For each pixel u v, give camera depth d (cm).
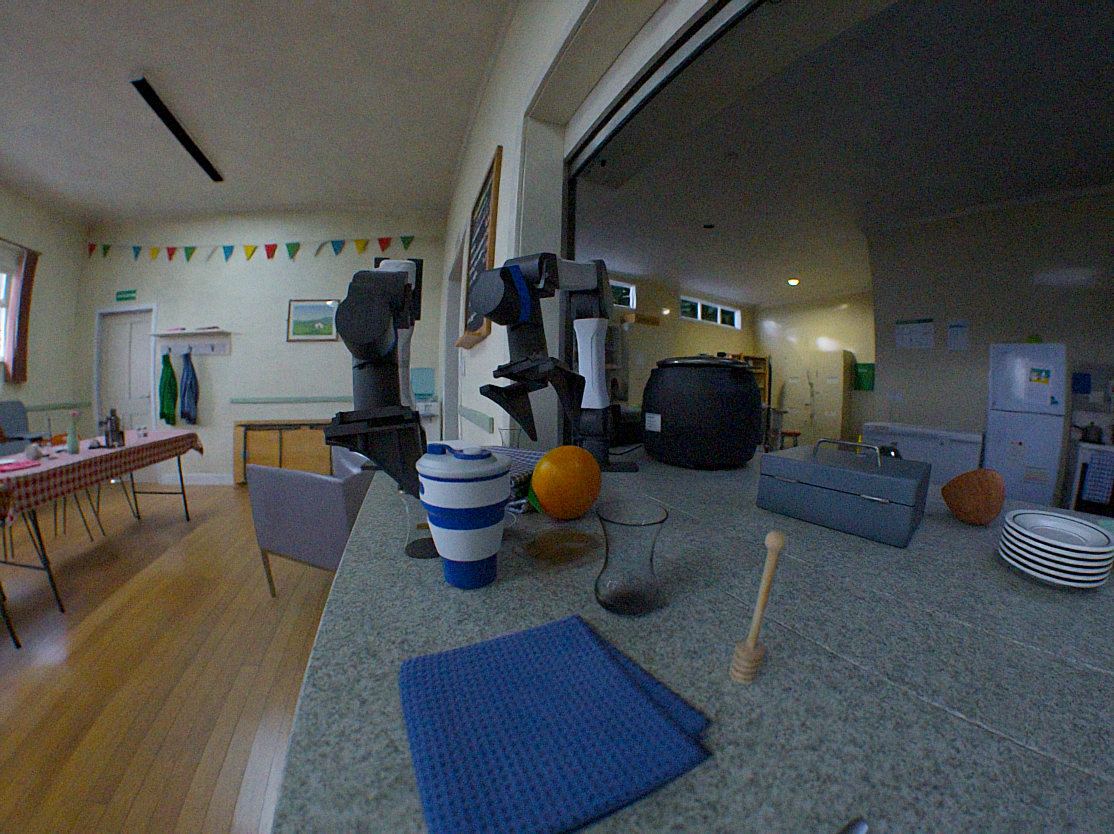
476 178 175.2
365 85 159.9
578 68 66.7
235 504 240.7
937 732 9.5
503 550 39.1
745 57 47.2
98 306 190.1
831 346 543.4
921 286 247.0
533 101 80.1
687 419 78.1
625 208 332.7
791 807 8.9
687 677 19.3
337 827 7.5
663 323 597.9
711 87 58.0
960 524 35.0
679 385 79.9
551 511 47.2
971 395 210.5
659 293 590.2
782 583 29.9
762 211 303.2
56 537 93.3
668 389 81.7
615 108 72.1
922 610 20.5
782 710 15.1
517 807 10.0
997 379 157.2
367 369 35.4
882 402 297.9
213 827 27.3
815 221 300.0
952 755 7.7
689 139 211.6
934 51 73.9
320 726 12.8
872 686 14.8
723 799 10.3
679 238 398.6
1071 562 12.9
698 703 16.9
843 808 7.9
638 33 53.9
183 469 261.7
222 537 178.6
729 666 19.9
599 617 26.8
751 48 44.5
